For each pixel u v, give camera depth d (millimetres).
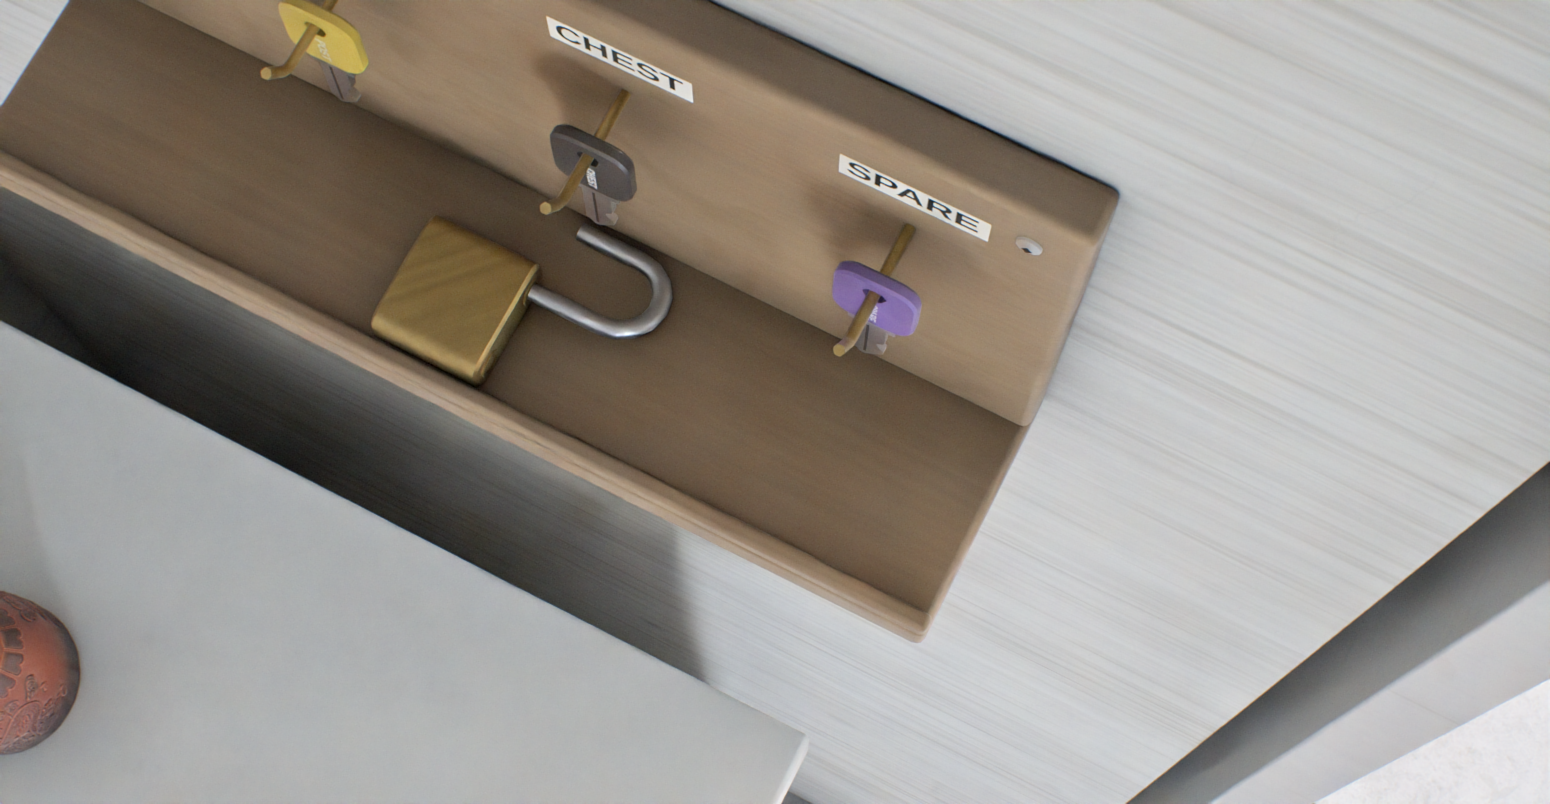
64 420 1099
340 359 1168
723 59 538
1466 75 412
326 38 588
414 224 693
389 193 695
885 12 505
